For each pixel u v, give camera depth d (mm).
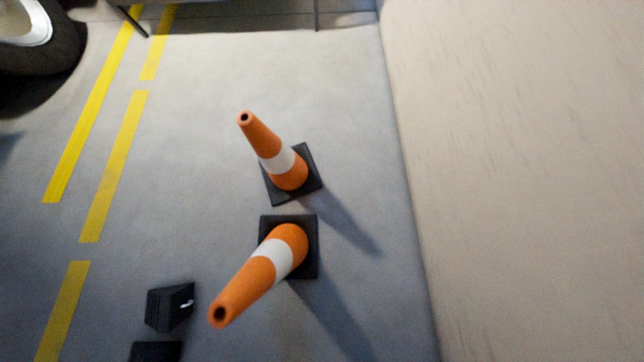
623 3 224
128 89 985
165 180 814
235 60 1035
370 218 743
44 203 792
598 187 248
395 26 871
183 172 825
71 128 913
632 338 224
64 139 893
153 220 759
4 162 860
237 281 286
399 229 727
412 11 714
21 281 696
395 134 863
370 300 653
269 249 430
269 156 455
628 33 221
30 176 834
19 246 737
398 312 640
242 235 733
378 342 614
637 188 218
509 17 356
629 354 227
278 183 686
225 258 707
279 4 1183
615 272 236
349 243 715
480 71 423
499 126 382
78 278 694
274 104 933
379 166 814
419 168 694
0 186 822
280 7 1173
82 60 1061
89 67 1042
